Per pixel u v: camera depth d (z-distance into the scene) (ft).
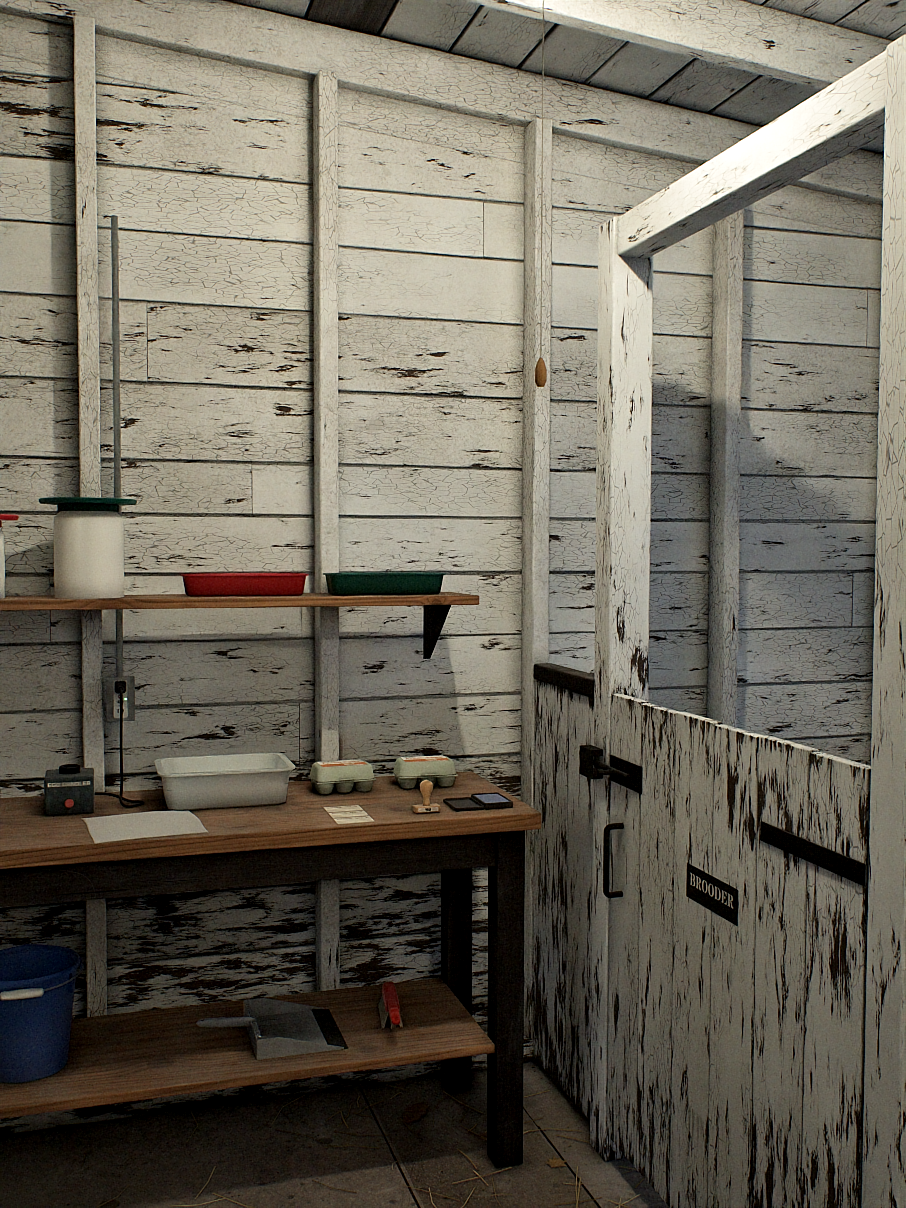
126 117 9.832
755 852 7.076
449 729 10.958
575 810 9.977
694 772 7.783
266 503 10.343
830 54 9.345
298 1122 9.863
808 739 12.147
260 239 10.227
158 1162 9.217
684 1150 7.980
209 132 10.039
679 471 11.529
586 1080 9.821
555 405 11.106
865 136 6.283
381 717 10.756
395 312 10.608
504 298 10.907
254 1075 8.570
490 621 11.022
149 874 8.268
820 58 9.320
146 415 10.001
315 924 10.641
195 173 10.063
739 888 7.254
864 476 12.171
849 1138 6.219
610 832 9.068
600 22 8.753
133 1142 9.524
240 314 10.193
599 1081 9.309
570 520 11.261
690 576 11.629
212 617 10.253
